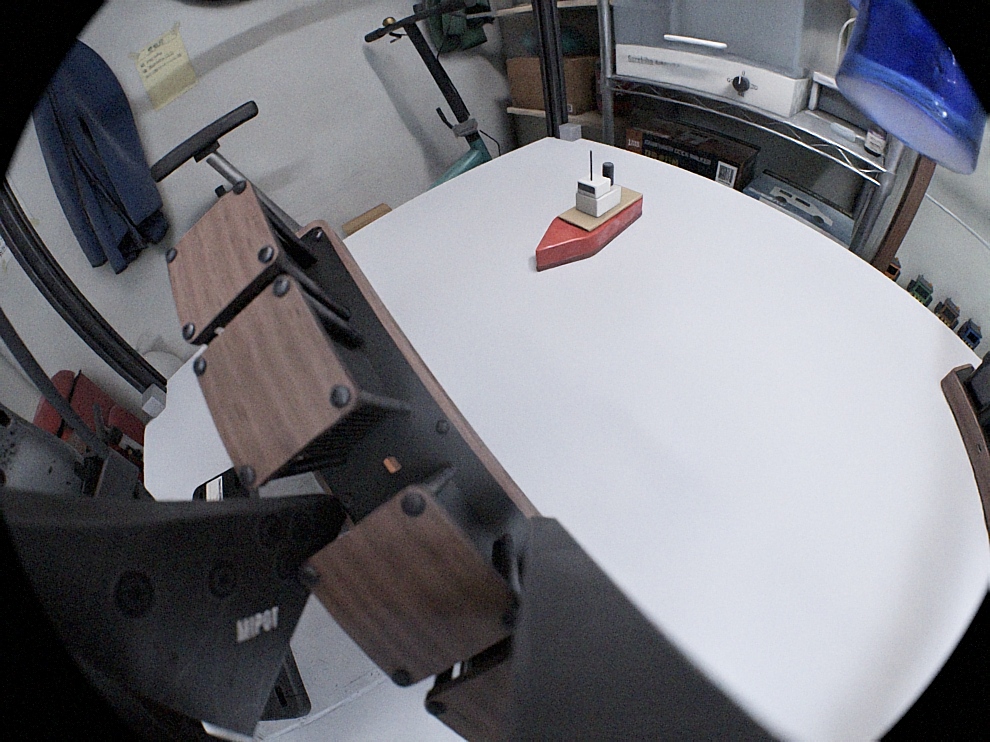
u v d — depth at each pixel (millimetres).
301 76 709
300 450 71
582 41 719
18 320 309
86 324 196
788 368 222
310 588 64
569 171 458
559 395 243
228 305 78
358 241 424
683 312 272
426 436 129
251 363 74
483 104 1171
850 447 171
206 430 269
